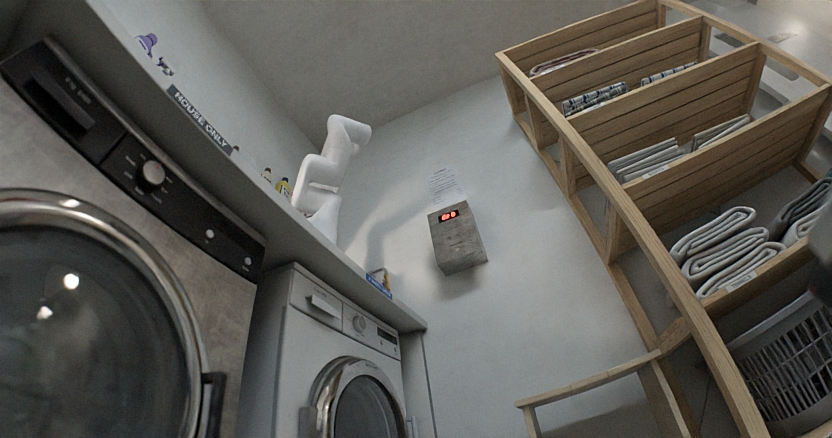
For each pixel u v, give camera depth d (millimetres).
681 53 1224
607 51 1210
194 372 352
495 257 1315
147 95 429
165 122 470
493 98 2057
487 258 1319
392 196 1844
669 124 1103
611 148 1161
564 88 1330
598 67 1264
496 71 2209
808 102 623
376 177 2027
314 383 638
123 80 401
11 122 234
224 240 563
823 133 749
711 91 997
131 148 420
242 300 550
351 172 2186
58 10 293
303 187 1006
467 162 1765
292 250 759
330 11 1784
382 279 1386
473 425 912
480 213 1500
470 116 2031
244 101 1764
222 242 556
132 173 410
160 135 486
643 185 784
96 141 358
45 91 284
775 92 955
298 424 524
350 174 2175
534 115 1382
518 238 1325
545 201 1383
